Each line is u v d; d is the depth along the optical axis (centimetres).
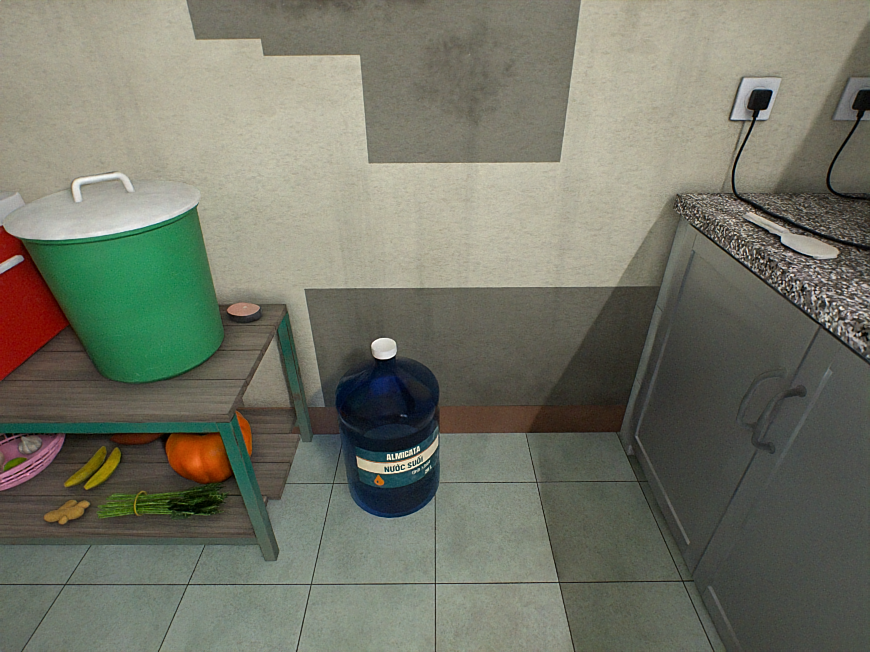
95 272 83.5
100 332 90.9
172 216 86.5
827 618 70.6
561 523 127.6
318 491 136.9
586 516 129.4
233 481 125.1
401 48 96.9
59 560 119.2
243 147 107.2
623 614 107.7
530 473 142.0
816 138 106.6
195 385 99.2
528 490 136.8
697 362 106.1
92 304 87.0
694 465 107.6
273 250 120.8
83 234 78.4
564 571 116.4
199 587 113.4
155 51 96.9
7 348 101.8
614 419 153.0
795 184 112.2
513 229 118.1
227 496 121.1
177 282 93.0
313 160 108.8
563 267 123.8
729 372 94.5
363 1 92.5
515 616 107.5
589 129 105.5
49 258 82.0
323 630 105.2
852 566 66.3
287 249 120.7
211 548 121.9
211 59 97.7
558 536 124.4
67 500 120.2
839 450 68.5
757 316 86.1
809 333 73.0
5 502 119.6
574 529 126.1
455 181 111.6
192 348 101.0
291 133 105.6
